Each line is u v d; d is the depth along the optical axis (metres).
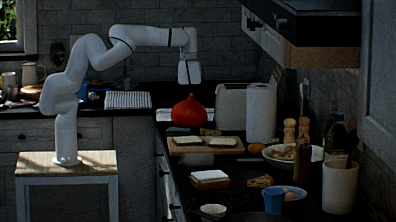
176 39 4.078
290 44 2.999
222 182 3.448
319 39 2.187
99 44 3.990
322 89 3.918
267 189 3.160
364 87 2.168
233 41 5.241
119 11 5.127
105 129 4.643
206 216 2.959
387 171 3.101
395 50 1.966
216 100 4.204
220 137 4.067
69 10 5.092
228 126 4.184
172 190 3.930
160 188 4.511
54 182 4.089
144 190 4.739
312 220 3.154
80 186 4.700
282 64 3.033
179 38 4.084
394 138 1.978
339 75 3.655
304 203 3.318
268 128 4.031
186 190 3.452
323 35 2.186
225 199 3.304
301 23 2.174
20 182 4.071
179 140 3.969
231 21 5.216
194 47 4.186
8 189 4.659
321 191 3.443
